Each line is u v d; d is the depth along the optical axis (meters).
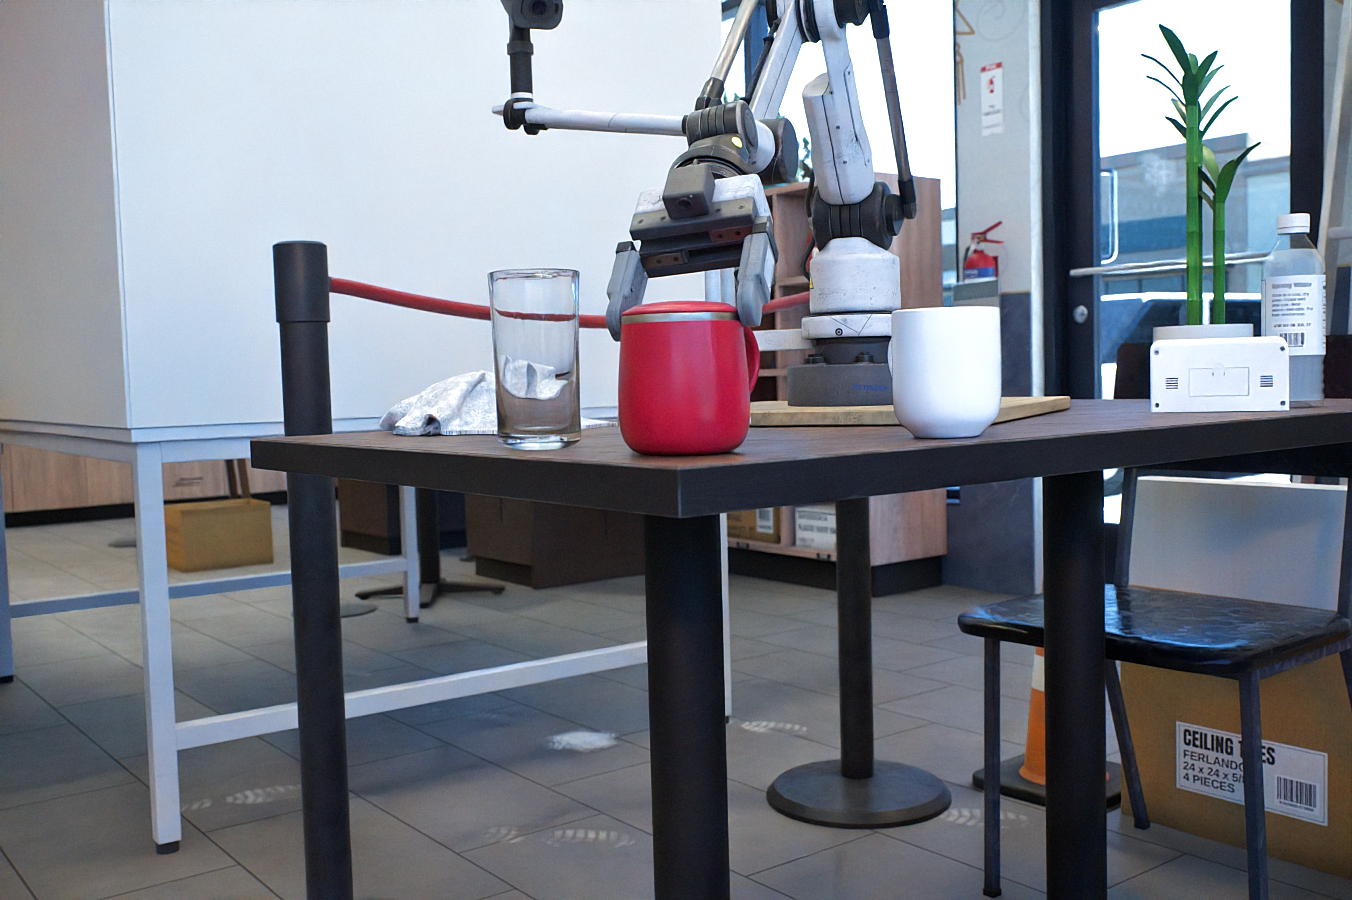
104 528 7.627
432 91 2.497
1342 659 1.827
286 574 4.107
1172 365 1.380
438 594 4.939
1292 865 2.077
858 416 1.264
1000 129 4.512
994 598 4.521
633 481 0.829
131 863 2.230
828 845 2.222
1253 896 1.655
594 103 2.714
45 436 2.868
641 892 2.043
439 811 2.454
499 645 3.964
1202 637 1.681
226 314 2.281
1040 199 4.463
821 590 4.785
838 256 1.420
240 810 2.492
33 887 2.135
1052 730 1.664
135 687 3.544
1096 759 1.648
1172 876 2.047
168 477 8.282
